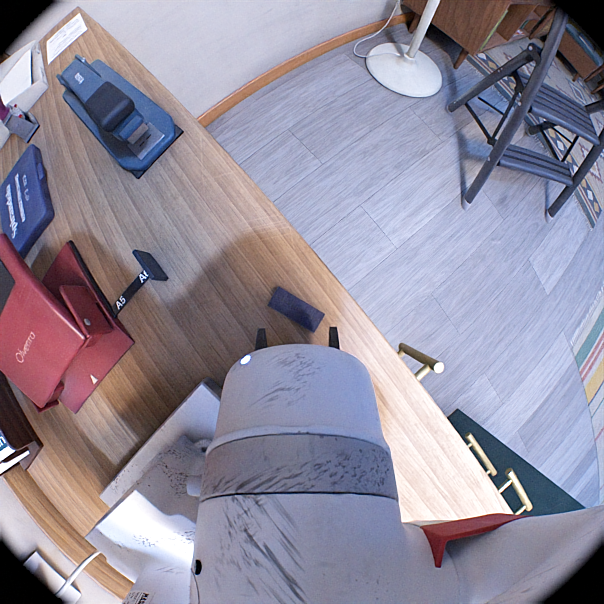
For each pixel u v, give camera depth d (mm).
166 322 204
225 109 960
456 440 203
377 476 85
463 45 778
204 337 204
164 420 205
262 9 583
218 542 64
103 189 204
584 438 974
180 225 203
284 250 203
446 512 204
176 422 189
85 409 207
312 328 200
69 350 159
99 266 205
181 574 99
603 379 965
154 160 199
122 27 368
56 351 156
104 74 192
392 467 98
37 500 190
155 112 192
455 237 974
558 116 516
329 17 759
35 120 197
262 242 203
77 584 134
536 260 970
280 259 203
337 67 970
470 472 203
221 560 58
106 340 195
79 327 161
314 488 74
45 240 205
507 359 977
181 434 189
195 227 203
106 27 333
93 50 202
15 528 122
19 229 188
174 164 203
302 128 976
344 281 981
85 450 207
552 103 517
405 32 962
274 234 203
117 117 139
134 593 76
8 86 183
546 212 952
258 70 874
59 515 205
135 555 115
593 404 968
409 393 203
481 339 977
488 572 51
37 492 200
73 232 205
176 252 204
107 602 143
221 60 716
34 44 189
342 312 203
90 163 204
